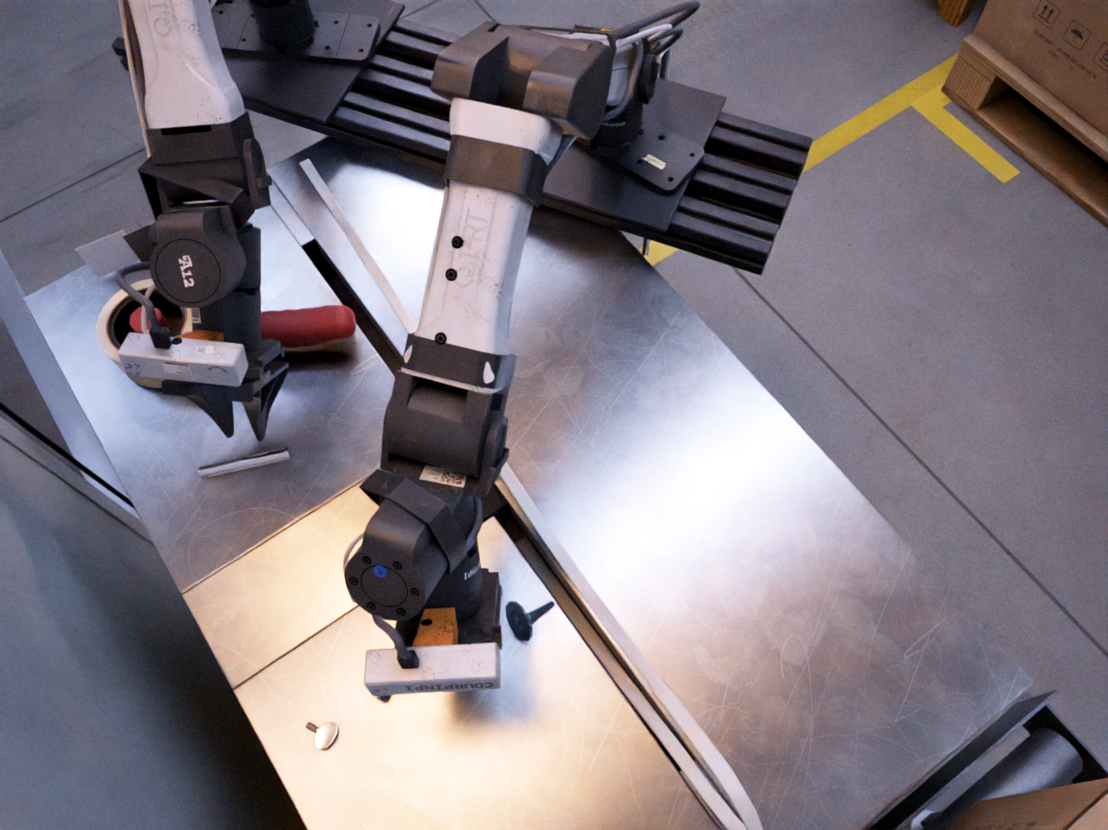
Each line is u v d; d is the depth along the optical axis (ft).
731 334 5.879
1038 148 6.370
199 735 3.670
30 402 5.808
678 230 3.101
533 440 2.902
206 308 2.489
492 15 7.160
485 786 2.470
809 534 2.745
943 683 2.552
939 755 2.472
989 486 5.392
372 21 3.454
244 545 2.779
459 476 2.093
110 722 2.910
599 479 2.839
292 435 2.932
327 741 2.511
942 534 5.276
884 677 2.563
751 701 2.545
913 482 5.416
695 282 6.055
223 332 2.509
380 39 3.459
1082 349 5.763
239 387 2.479
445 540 1.985
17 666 2.541
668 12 2.243
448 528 1.977
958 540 5.258
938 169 6.398
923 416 5.596
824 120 6.615
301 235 3.268
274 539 2.785
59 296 3.185
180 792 3.104
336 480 2.862
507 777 2.478
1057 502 5.339
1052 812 2.115
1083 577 5.147
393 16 3.509
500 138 1.850
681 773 2.472
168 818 2.875
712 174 3.167
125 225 6.384
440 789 2.470
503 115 1.841
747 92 6.749
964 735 2.492
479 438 1.972
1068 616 5.057
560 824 2.425
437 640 2.050
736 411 2.926
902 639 2.606
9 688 2.419
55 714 2.579
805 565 2.705
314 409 2.970
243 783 3.828
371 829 2.432
